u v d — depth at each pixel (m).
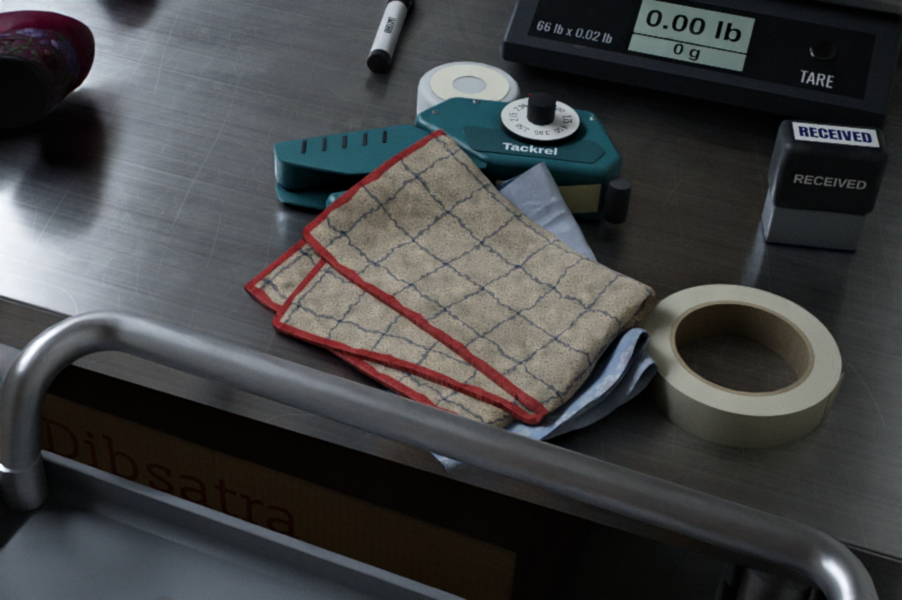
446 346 0.771
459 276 0.815
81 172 0.918
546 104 0.897
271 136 0.964
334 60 1.049
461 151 0.867
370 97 1.010
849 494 0.727
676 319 0.793
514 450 0.660
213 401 0.808
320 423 0.787
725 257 0.882
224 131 0.965
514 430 0.737
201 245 0.864
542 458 0.657
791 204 0.871
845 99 0.984
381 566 1.205
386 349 0.773
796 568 0.627
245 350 0.704
